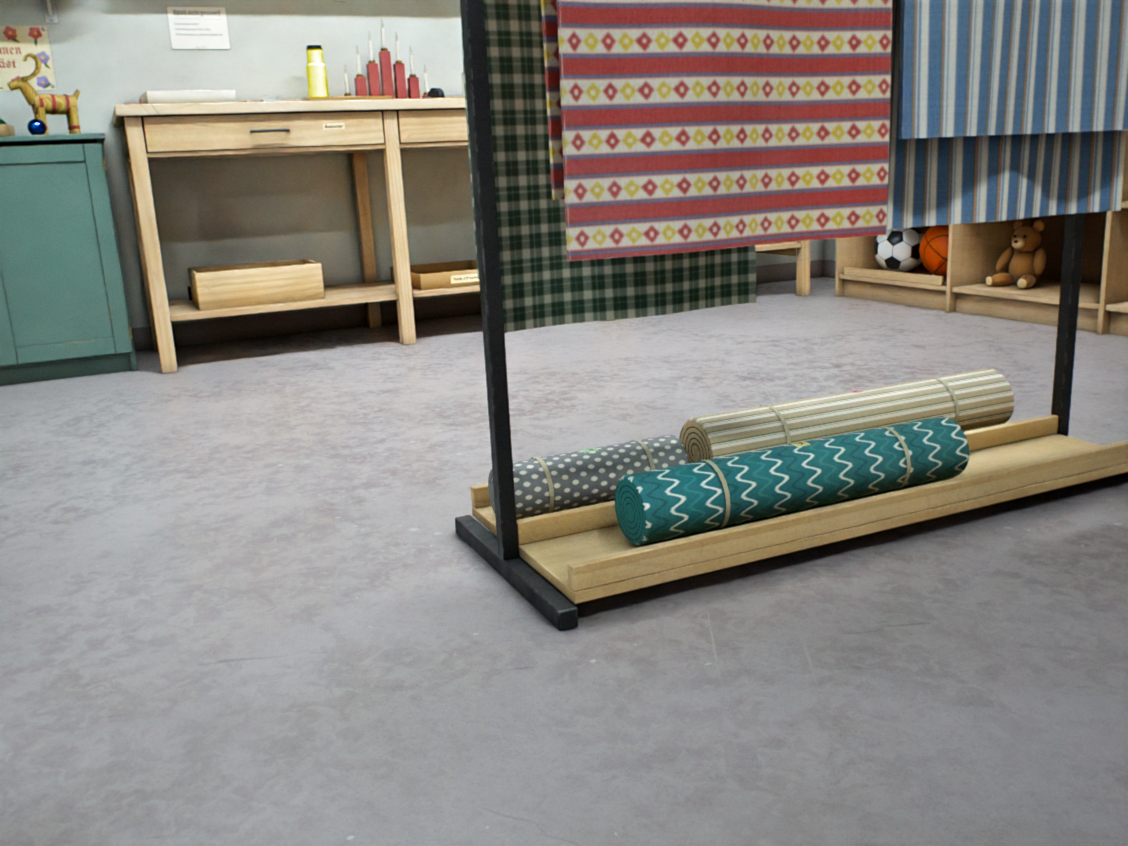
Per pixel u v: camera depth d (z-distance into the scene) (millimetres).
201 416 2767
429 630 1402
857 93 1458
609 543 1561
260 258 4059
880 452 1665
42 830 1002
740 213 1420
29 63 3587
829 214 1487
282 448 2395
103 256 3366
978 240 3894
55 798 1054
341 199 4144
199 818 1009
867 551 1605
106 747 1146
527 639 1361
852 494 1655
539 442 2338
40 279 3307
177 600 1545
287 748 1127
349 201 4159
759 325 3822
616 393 2801
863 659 1263
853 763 1048
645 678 1243
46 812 1031
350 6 4003
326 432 2526
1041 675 1204
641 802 1002
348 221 4174
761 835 944
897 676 1218
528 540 1575
